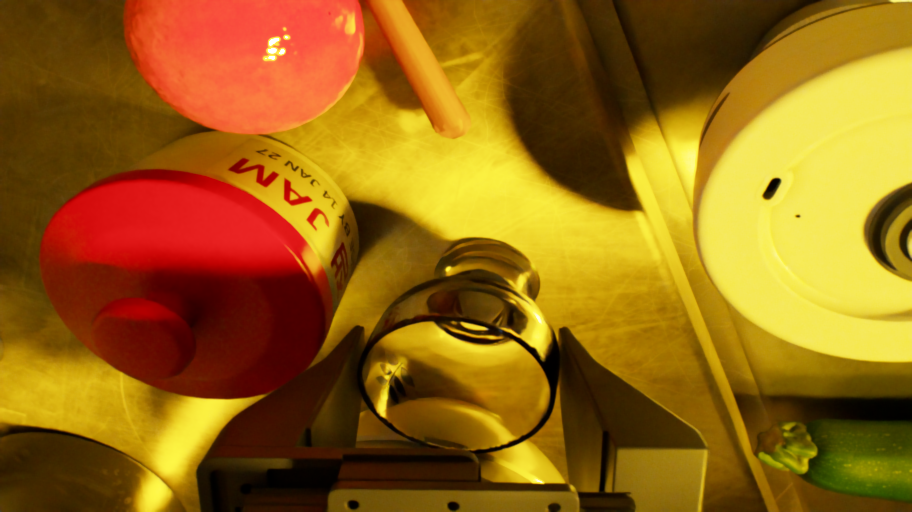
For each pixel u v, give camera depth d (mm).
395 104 261
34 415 380
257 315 240
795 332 209
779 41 206
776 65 191
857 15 193
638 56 291
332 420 212
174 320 223
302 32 199
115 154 290
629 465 181
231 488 179
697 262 336
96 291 246
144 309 221
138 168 239
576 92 248
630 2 281
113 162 292
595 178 263
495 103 255
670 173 316
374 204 283
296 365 254
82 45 268
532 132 258
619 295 287
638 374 305
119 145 288
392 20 225
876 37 174
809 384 358
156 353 227
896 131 177
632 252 276
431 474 171
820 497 394
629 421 191
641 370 304
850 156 183
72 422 378
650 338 295
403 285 301
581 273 284
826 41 184
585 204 269
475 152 265
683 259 336
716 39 283
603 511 167
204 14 192
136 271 238
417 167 272
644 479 182
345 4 210
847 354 209
